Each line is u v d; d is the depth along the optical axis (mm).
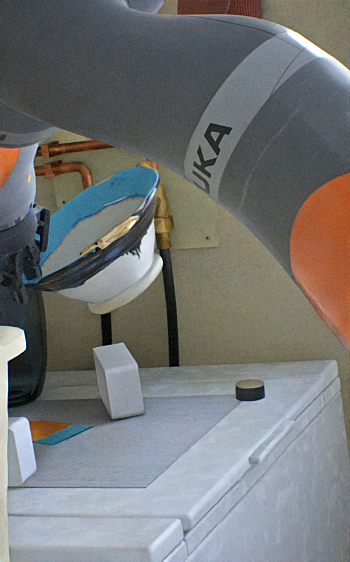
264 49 927
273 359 2016
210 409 1731
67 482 1518
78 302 2125
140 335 2094
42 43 951
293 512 1679
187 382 1905
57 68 951
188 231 2008
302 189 884
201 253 2025
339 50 1875
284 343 2004
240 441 1582
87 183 2015
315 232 872
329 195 867
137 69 937
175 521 1350
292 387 1784
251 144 911
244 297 2013
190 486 1448
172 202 2008
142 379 1948
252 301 2009
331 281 860
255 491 1557
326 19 1873
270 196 905
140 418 1738
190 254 2032
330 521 1820
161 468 1519
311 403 1779
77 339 2140
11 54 960
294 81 913
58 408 1848
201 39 935
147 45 938
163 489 1452
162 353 2086
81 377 2015
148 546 1291
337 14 1865
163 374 1959
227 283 2019
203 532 1406
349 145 876
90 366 2141
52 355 2164
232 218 1993
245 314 2018
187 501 1402
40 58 952
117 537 1326
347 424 1992
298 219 885
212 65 925
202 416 1704
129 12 961
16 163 1385
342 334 864
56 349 2159
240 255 2001
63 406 1854
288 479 1669
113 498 1446
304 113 899
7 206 1438
